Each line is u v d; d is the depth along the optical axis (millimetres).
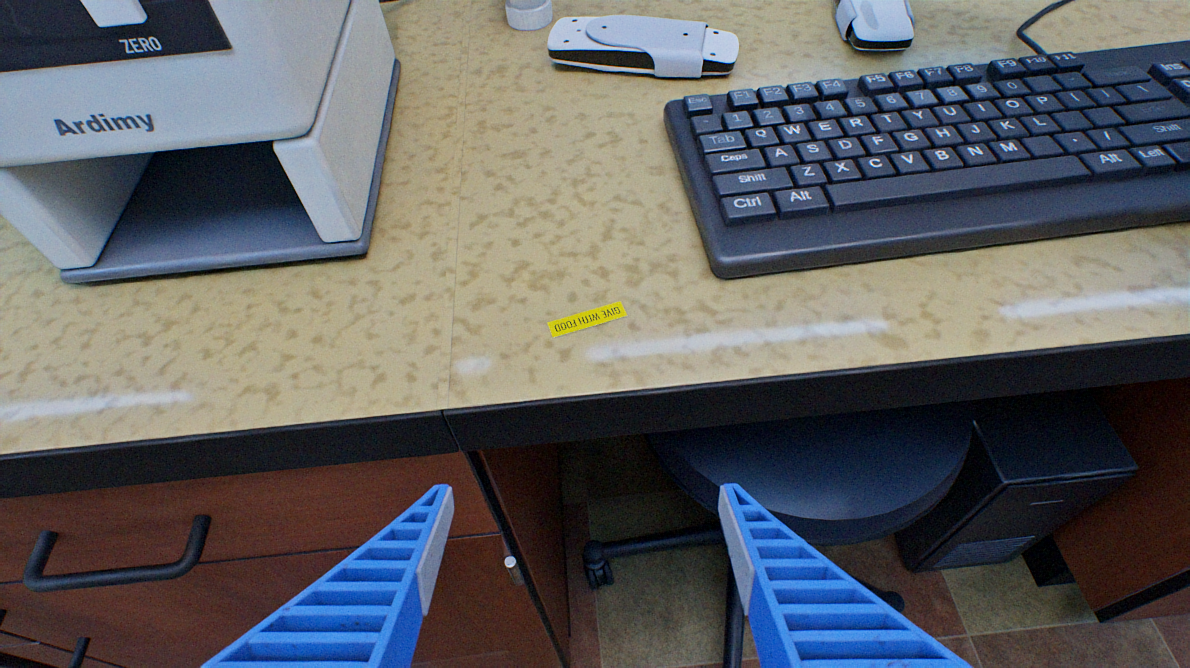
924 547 1033
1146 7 476
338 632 134
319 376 311
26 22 240
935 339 305
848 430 616
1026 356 298
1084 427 853
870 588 994
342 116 335
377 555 163
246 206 370
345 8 355
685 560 1143
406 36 508
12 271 368
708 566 1134
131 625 553
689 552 1151
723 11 505
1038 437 847
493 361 311
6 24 240
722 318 319
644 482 1237
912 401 323
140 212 372
